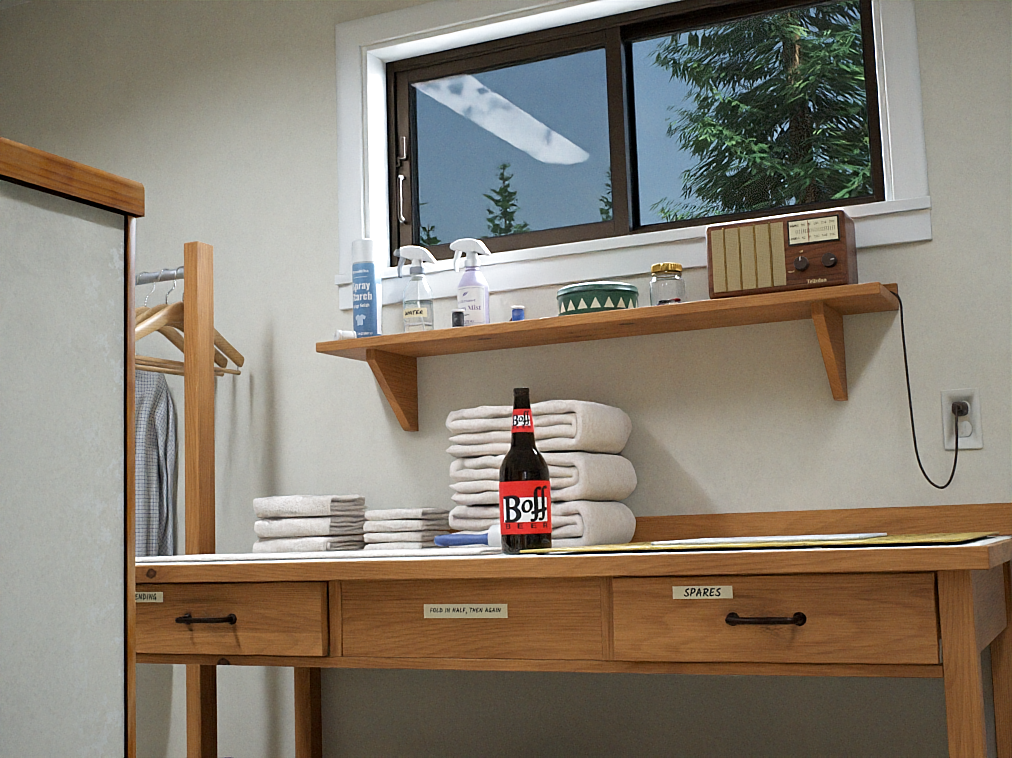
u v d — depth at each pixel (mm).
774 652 1828
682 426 2671
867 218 2533
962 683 1727
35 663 982
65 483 1025
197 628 2266
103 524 1060
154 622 2308
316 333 3084
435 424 2922
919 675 1759
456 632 2070
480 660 2046
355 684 2952
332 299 3073
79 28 3510
